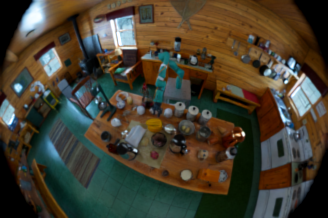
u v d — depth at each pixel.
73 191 0.942
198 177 0.687
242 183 1.156
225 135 0.907
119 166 1.499
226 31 1.407
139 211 0.990
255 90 2.037
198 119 1.106
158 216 0.945
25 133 1.030
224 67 2.070
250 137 1.772
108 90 2.768
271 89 1.673
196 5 1.219
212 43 1.762
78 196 0.911
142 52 2.613
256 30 1.016
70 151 1.501
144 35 2.159
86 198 0.944
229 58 1.837
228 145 0.830
